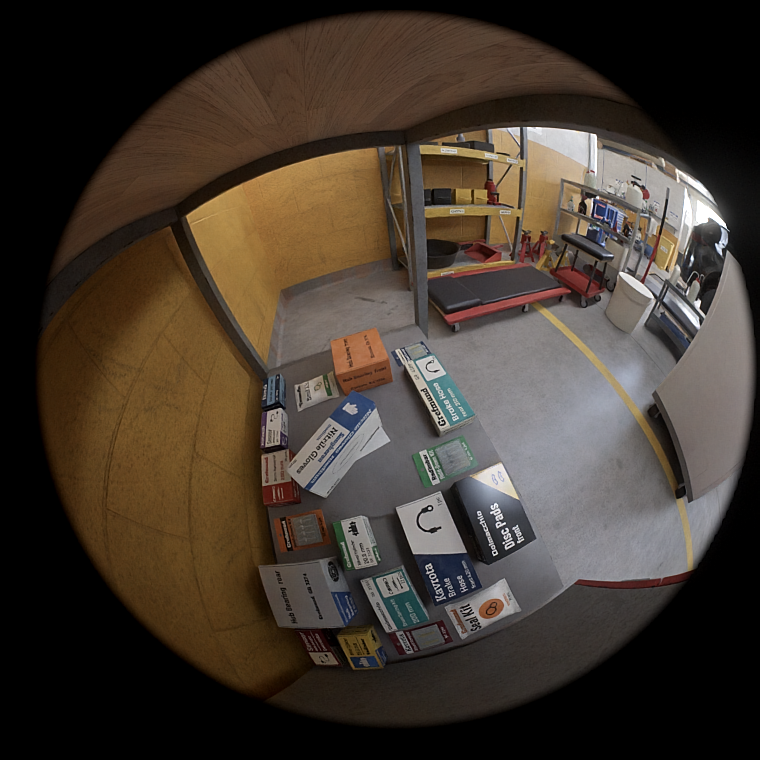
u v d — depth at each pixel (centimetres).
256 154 24.4
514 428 71.2
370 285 148.1
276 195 95.8
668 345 81.8
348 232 131.9
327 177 98.9
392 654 18.0
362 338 66.0
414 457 50.9
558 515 47.7
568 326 103.4
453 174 115.8
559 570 34.9
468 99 12.7
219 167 20.6
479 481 38.6
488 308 101.3
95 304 9.8
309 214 113.6
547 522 47.4
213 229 54.7
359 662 14.0
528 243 153.7
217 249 58.8
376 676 10.7
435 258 126.7
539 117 8.7
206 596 13.3
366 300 135.0
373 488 46.8
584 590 15.9
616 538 33.0
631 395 67.7
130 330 20.3
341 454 44.6
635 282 80.7
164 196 15.1
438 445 52.2
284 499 41.9
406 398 62.5
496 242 168.7
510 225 157.7
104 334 13.0
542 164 110.1
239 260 79.2
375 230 136.6
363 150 91.1
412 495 44.9
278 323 123.9
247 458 54.0
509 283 116.0
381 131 32.2
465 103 14.3
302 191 100.4
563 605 15.8
